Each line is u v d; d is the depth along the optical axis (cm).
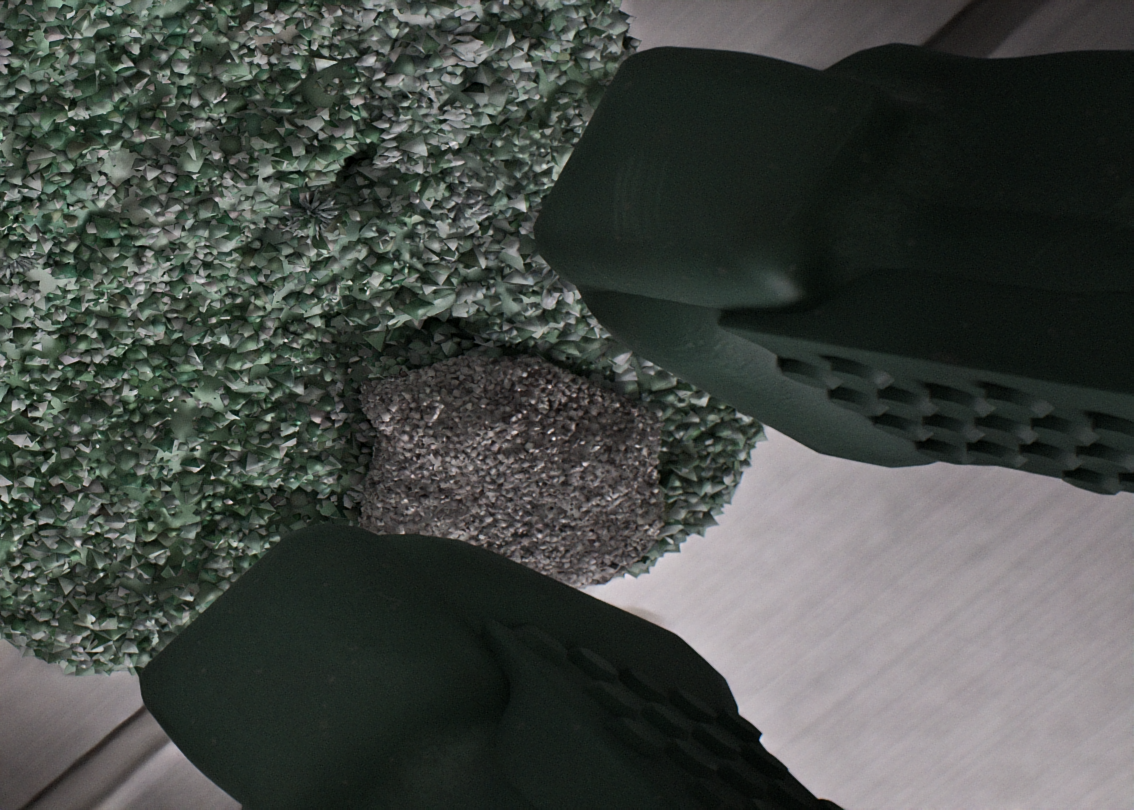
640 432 17.8
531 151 16.6
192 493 17.7
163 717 12.9
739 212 12.2
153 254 16.6
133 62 16.2
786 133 12.2
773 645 22.8
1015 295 11.6
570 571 17.9
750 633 22.7
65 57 15.9
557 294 17.0
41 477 17.5
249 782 12.3
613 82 13.1
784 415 13.5
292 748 12.2
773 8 19.7
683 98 12.6
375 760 12.2
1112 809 24.6
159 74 16.1
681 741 12.3
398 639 12.2
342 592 12.5
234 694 12.5
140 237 16.6
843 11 19.8
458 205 16.8
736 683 23.0
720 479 18.3
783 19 19.7
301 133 16.3
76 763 22.0
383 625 12.3
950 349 11.7
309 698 12.2
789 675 23.0
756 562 22.3
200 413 17.5
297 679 12.3
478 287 17.2
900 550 22.6
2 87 15.8
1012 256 11.7
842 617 22.8
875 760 23.7
